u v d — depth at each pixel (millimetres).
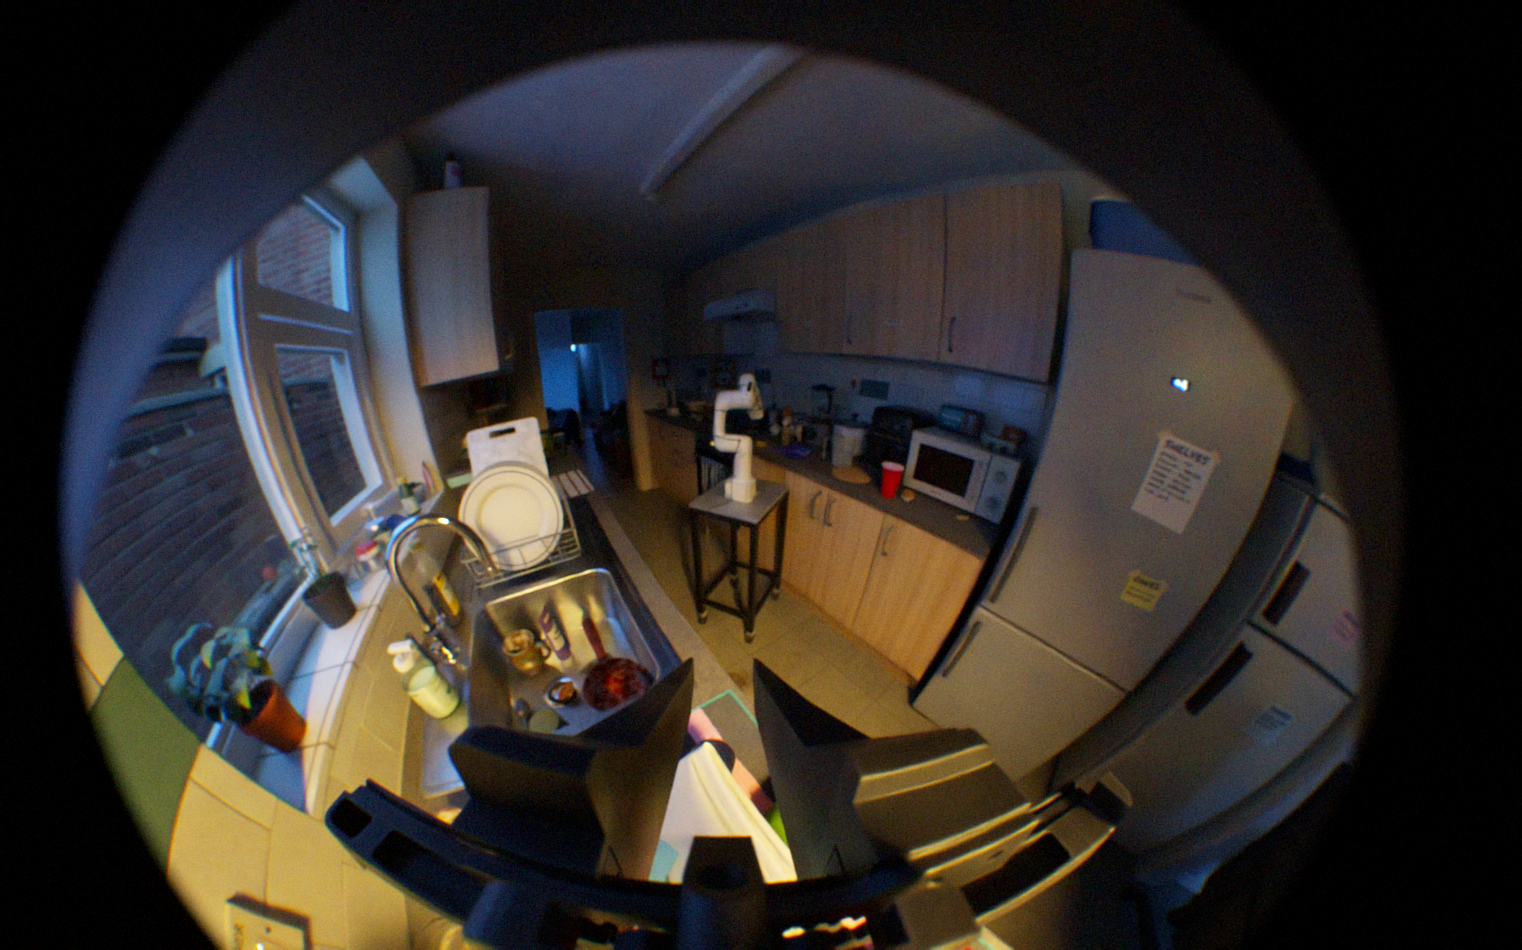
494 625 614
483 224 636
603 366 6548
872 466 1467
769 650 1556
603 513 1030
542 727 418
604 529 933
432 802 216
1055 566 597
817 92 479
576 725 384
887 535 1125
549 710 451
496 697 483
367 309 489
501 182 752
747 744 378
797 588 1766
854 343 1301
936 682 1005
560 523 737
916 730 1063
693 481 2567
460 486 879
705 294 2140
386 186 306
